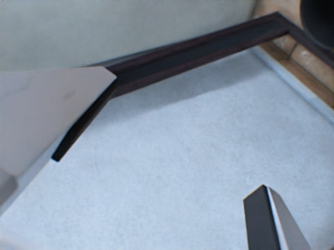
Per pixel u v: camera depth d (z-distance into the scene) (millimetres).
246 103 1236
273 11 1419
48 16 1009
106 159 995
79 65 1223
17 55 1054
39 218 848
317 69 1317
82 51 1181
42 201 880
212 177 994
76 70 75
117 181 947
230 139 1105
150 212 894
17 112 51
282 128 1168
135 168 984
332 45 951
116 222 864
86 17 1083
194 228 877
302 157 1087
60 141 60
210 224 890
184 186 961
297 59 1391
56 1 986
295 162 1069
